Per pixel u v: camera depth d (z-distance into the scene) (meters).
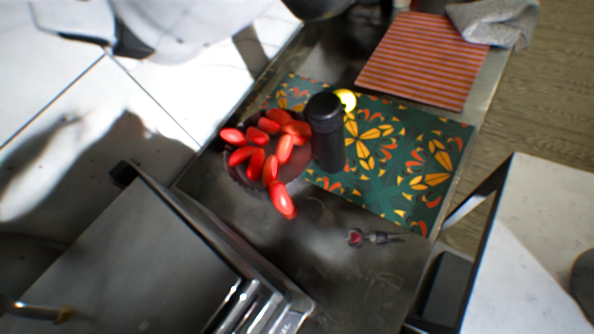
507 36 0.681
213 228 0.449
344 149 0.547
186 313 0.285
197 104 0.614
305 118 0.466
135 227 0.378
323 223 0.570
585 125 1.375
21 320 0.355
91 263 0.369
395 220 0.537
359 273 0.508
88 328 0.315
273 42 0.756
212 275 0.299
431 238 0.509
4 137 0.360
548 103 1.477
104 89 0.440
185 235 0.342
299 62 0.832
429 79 0.685
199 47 0.204
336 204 0.584
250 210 0.624
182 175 0.645
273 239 0.578
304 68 0.814
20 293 0.454
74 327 0.322
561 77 1.534
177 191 0.526
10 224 0.404
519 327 0.394
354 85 0.736
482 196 0.662
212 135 0.685
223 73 0.644
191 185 0.684
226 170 0.649
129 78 0.466
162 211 0.378
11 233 0.396
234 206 0.639
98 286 0.343
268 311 0.333
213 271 0.301
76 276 0.365
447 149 0.584
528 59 1.642
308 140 0.644
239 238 0.471
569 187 0.468
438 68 0.695
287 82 0.797
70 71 0.392
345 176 0.608
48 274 0.385
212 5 0.129
